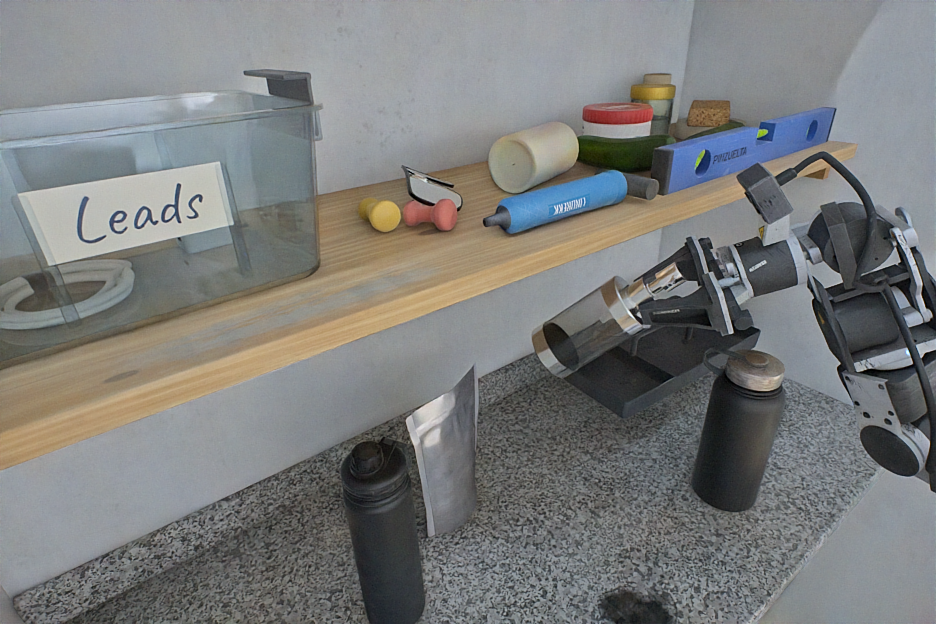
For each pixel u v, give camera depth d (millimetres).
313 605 672
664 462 871
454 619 650
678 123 930
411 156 743
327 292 423
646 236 1166
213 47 556
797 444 898
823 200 918
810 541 732
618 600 665
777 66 910
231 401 712
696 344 1009
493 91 787
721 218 1074
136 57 521
